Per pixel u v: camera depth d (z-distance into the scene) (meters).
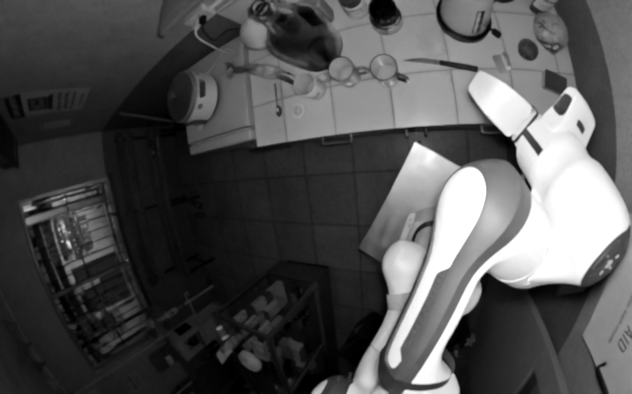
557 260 0.120
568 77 0.331
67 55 0.415
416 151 0.702
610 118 0.204
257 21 0.624
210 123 1.002
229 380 2.976
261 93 0.834
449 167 0.663
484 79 0.219
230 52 0.859
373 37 0.603
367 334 1.482
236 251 2.391
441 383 0.146
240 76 0.862
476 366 1.054
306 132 0.788
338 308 1.940
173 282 2.420
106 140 1.681
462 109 0.544
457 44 0.495
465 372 1.472
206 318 2.539
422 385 0.148
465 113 0.543
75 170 1.371
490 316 1.076
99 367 1.240
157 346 2.006
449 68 0.529
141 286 1.955
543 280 0.133
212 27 0.736
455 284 0.149
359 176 1.581
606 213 0.072
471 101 0.525
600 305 0.169
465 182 0.163
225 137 0.979
